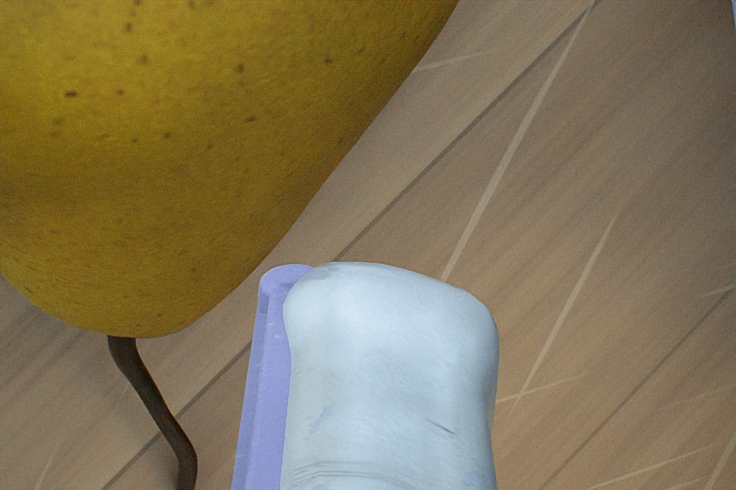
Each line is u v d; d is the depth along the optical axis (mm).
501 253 211
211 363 198
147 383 185
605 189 215
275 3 125
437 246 207
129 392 194
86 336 190
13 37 121
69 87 125
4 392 188
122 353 180
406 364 94
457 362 96
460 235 208
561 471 223
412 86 200
